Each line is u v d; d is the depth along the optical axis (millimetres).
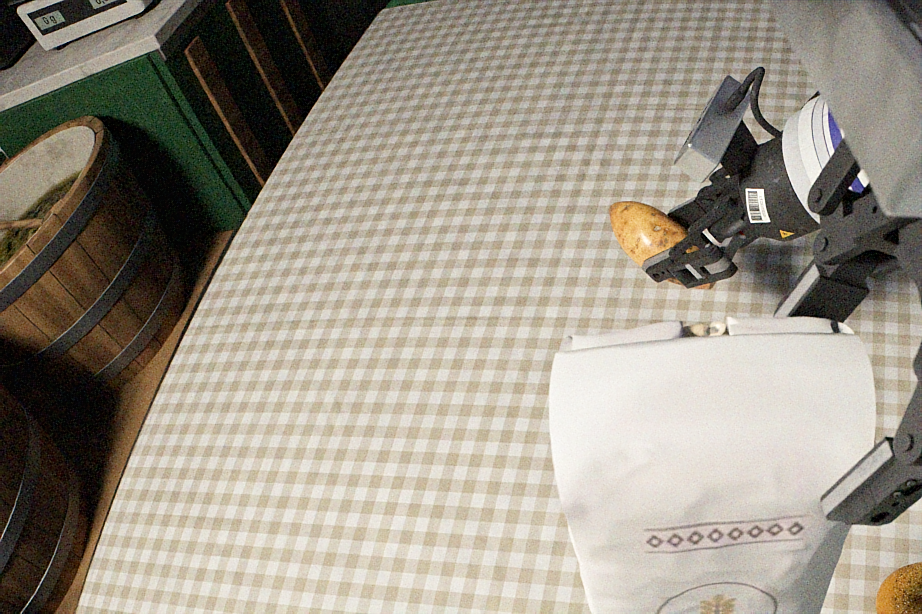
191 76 944
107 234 918
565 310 784
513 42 987
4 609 861
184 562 702
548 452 722
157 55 856
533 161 876
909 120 118
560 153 879
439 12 1045
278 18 1110
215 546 707
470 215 848
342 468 729
